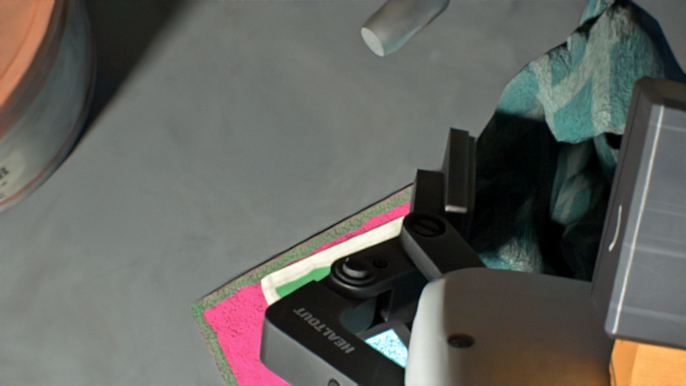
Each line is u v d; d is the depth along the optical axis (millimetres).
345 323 314
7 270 522
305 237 524
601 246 255
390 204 523
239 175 530
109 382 512
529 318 290
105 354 514
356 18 544
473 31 542
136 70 540
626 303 236
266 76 539
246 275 517
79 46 497
